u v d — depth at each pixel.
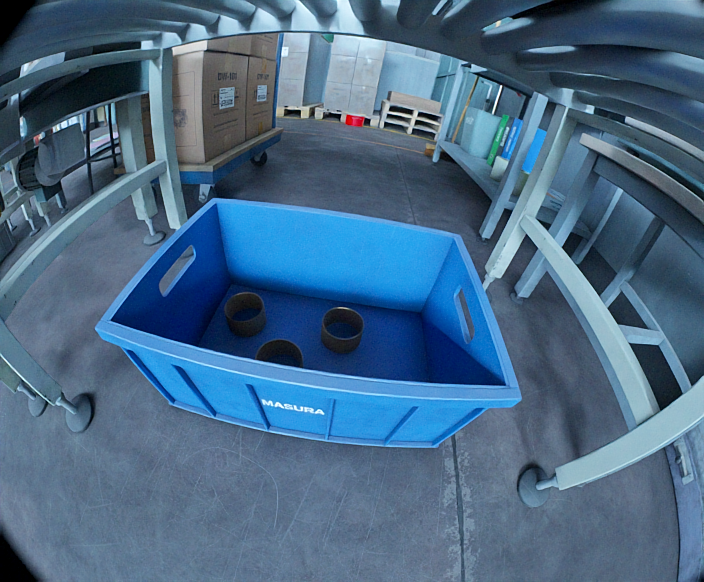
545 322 0.688
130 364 0.372
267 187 1.020
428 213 1.078
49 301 0.379
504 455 0.387
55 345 0.316
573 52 0.173
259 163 1.187
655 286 0.594
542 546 0.245
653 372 0.545
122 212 0.739
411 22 0.259
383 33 0.310
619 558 0.166
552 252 0.420
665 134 0.220
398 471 0.355
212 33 0.280
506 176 0.786
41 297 0.372
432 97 4.047
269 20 0.282
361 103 2.656
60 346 0.321
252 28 0.289
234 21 0.272
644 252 0.552
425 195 1.243
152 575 0.127
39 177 0.245
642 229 0.660
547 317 0.708
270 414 0.323
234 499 0.273
